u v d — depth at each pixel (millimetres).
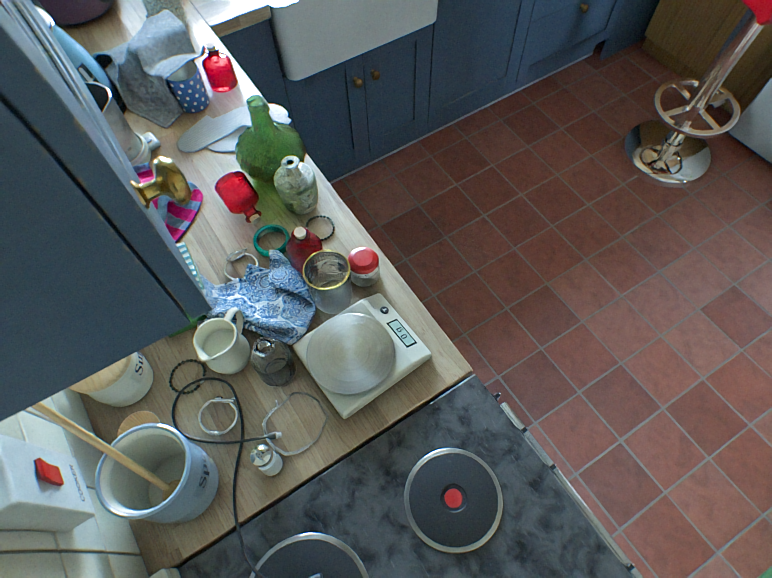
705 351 1951
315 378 890
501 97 2559
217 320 890
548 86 2614
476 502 837
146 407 915
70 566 624
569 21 2321
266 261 1056
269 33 1552
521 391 1877
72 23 1364
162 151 1193
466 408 916
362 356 908
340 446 883
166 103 1253
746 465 1760
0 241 277
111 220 307
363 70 1865
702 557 1631
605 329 1991
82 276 324
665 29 2543
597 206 2266
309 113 1868
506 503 844
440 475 856
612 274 2106
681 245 2170
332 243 1077
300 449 879
